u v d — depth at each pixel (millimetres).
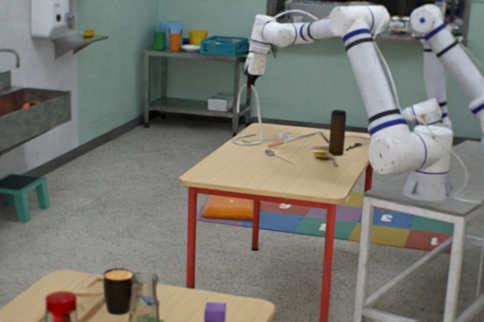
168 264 4690
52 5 5733
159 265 4672
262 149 4254
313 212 5593
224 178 3754
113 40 7081
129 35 7374
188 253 3831
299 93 7758
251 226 5293
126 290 2406
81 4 6475
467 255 4981
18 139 4944
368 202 3779
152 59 7925
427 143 3628
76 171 6322
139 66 7656
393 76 7489
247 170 3887
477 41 7225
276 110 7856
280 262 4775
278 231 5250
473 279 4643
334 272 4666
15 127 4898
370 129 3642
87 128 6808
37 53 5940
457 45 4290
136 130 7600
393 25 7669
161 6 7913
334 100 7685
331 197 3549
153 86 8022
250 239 5103
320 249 4988
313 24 4191
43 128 5206
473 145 4676
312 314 4156
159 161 6662
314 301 4299
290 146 4331
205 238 5092
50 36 5826
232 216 5370
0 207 5492
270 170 3901
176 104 7730
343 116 4136
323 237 5180
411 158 3580
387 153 3559
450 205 3649
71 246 4892
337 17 3746
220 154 4135
